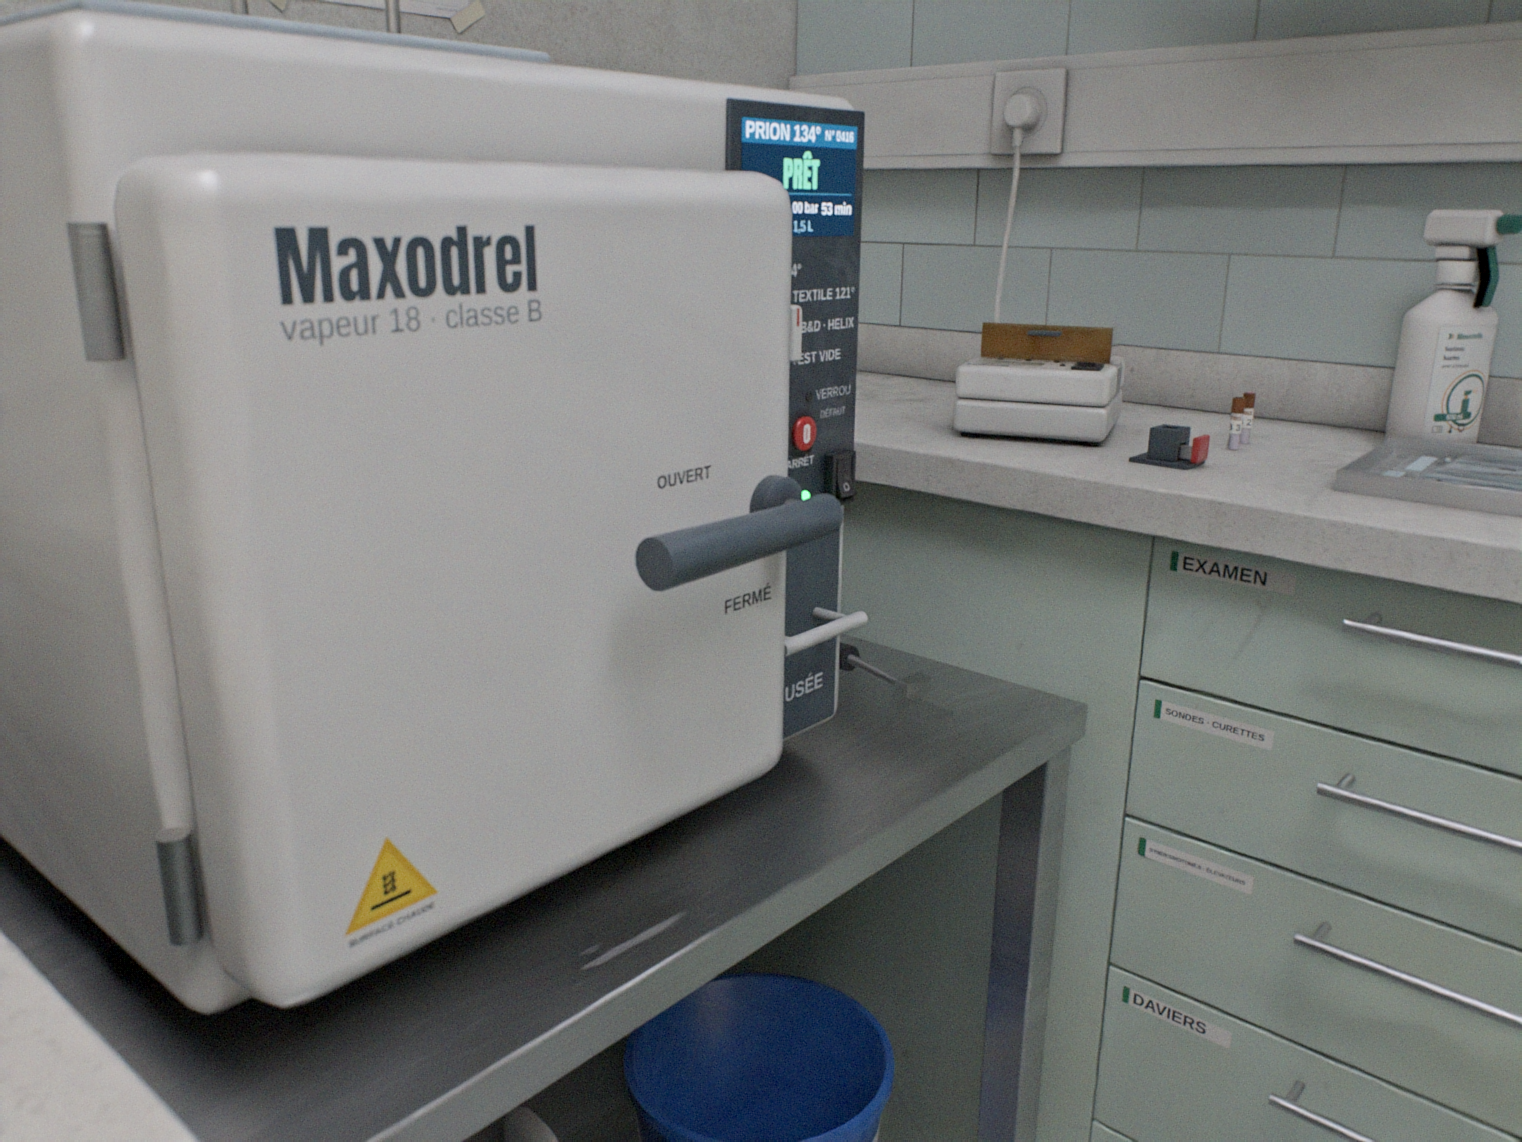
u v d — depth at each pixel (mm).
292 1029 593
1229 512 899
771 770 869
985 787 885
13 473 566
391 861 531
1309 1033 970
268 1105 543
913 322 1512
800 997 1196
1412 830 886
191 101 475
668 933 674
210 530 452
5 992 328
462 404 513
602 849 634
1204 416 1258
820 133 747
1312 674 910
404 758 526
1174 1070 1059
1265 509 882
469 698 546
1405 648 863
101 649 538
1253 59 1154
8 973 336
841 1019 1173
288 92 503
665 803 661
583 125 618
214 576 457
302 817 494
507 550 546
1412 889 894
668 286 588
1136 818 1039
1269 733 941
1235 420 1075
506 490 539
